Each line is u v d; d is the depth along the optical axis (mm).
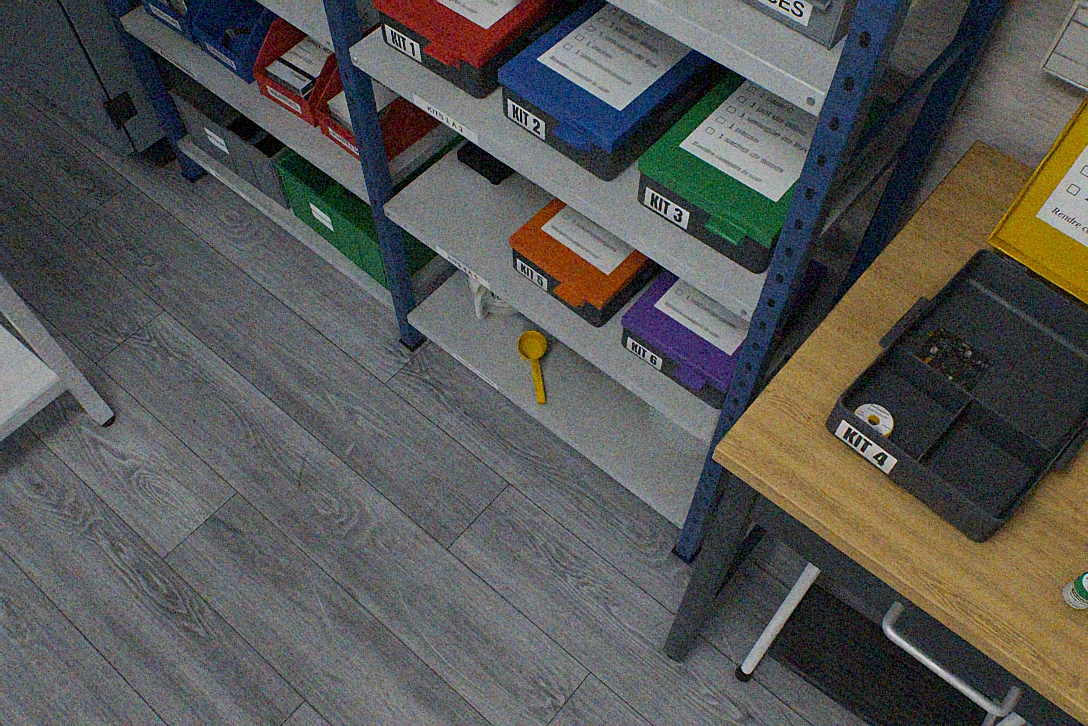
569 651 1849
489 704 1797
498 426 2101
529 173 1361
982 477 1056
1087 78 1178
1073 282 1122
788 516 1105
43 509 1991
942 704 1585
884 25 821
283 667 1829
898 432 1084
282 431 2090
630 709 1795
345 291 2286
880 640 1638
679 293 1572
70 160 2492
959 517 1007
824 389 1117
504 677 1823
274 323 2236
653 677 1825
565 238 1629
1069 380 1122
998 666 1018
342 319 2244
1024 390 1114
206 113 2311
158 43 1994
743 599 1906
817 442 1081
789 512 1063
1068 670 953
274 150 2310
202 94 2269
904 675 1608
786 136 1263
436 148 1876
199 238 2364
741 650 1854
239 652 1843
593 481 2035
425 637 1860
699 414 1553
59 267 2314
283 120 1885
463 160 1824
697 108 1289
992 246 1229
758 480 1061
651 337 1532
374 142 1652
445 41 1362
